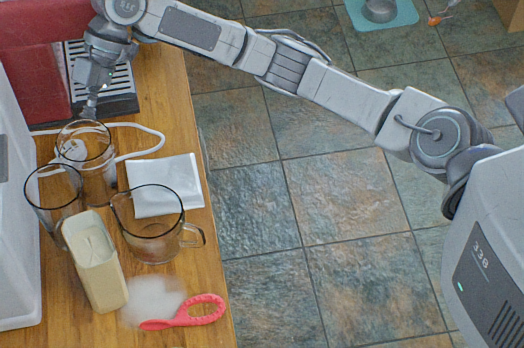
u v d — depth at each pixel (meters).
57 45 1.401
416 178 2.504
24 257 1.168
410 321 2.225
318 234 2.387
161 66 1.550
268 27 2.889
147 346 1.217
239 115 2.654
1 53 1.286
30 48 1.290
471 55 2.803
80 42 1.544
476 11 2.926
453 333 2.206
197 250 1.313
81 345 1.219
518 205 0.984
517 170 1.014
